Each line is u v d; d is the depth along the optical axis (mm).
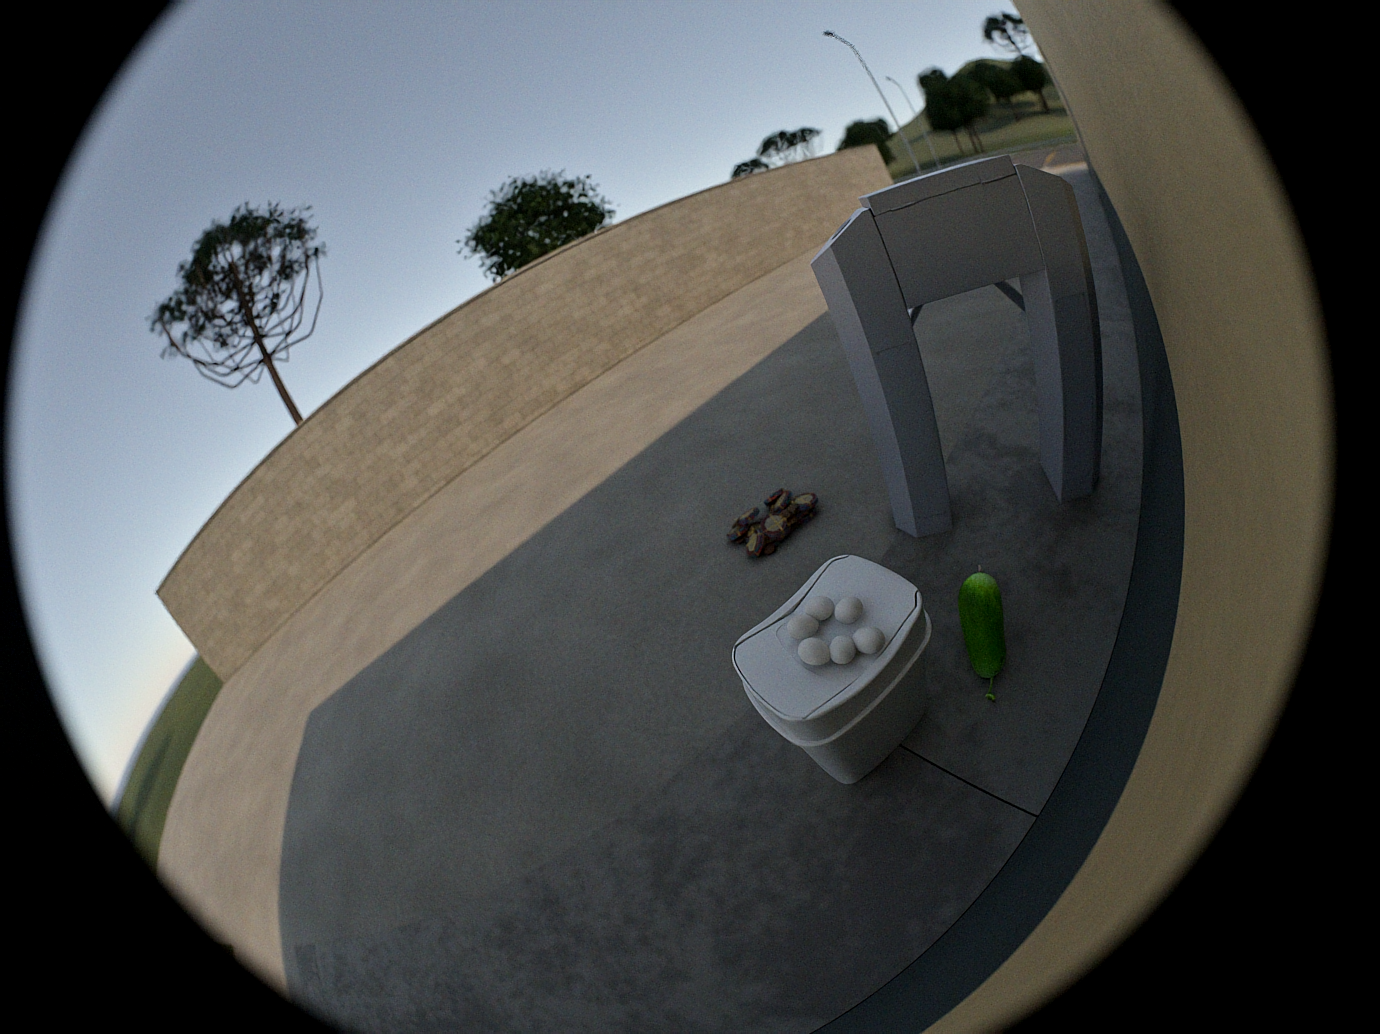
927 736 660
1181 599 155
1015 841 327
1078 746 378
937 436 981
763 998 254
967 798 480
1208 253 89
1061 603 679
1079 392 730
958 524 1109
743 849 628
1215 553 98
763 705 561
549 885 652
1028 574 813
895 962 231
